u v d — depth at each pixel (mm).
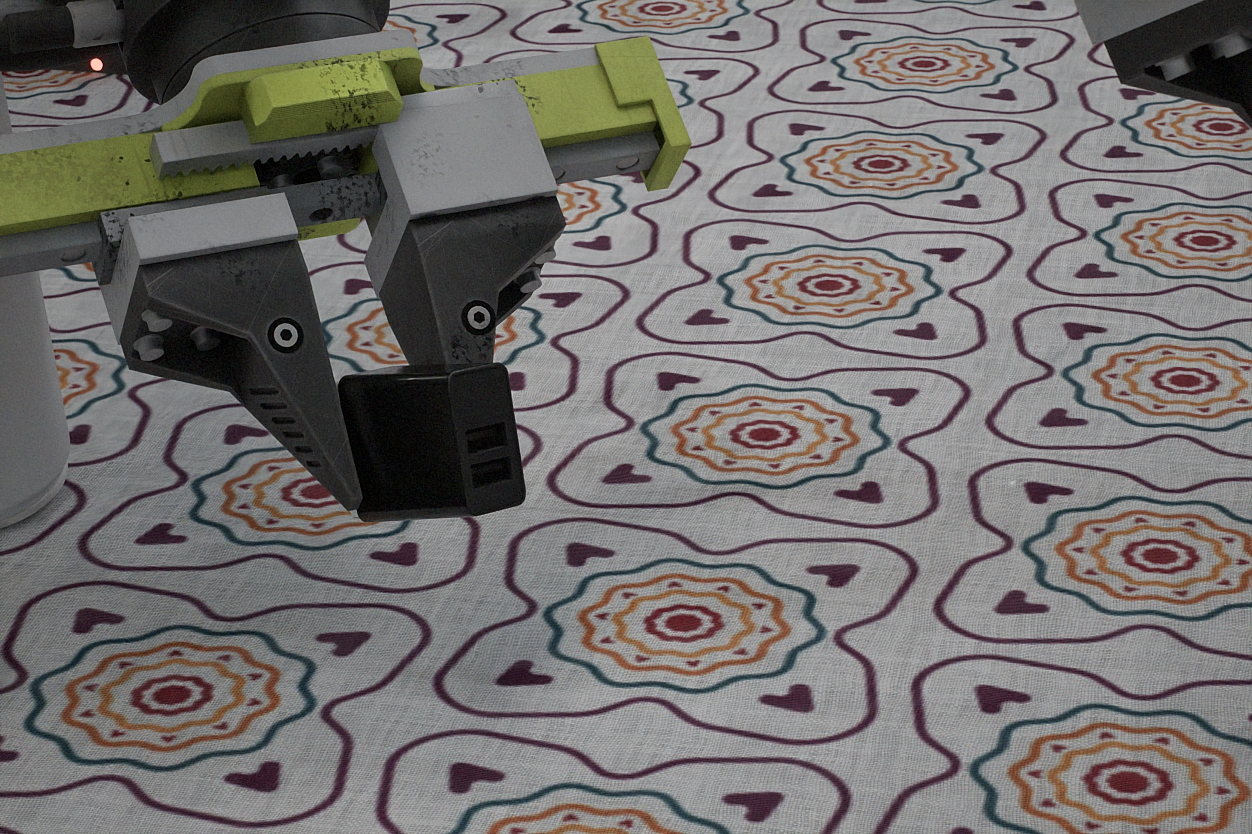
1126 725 707
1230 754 694
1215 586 768
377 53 716
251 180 716
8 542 807
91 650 752
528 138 729
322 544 802
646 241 995
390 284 733
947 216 1010
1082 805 676
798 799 681
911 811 676
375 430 691
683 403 878
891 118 1101
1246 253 973
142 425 873
